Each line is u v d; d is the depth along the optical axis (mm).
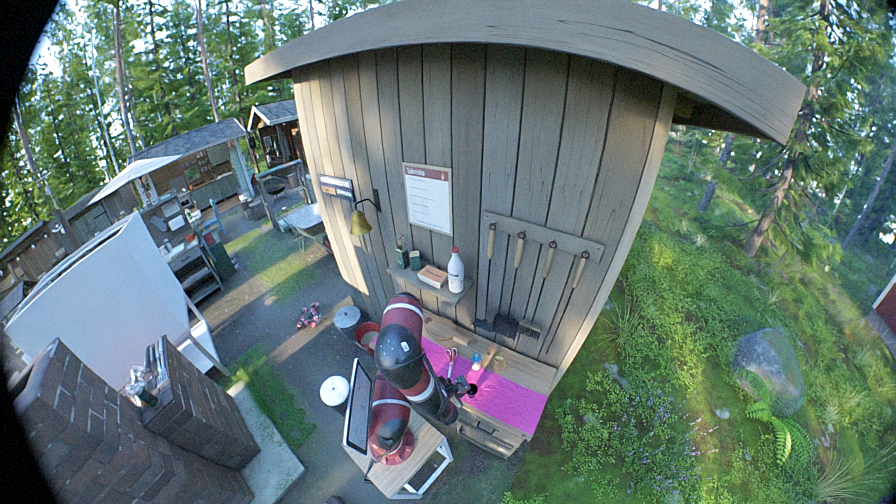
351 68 870
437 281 1107
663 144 508
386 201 1215
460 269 1034
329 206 1586
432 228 1134
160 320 904
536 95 621
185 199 4522
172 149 3156
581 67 515
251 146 6692
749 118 226
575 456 1203
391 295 1737
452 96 748
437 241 1169
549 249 813
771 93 176
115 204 1970
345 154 1198
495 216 907
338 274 2983
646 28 254
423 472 1264
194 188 4841
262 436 1177
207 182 5106
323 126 1178
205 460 652
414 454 803
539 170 746
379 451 659
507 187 838
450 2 380
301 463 1122
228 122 4701
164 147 3051
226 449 822
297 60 693
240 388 1440
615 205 672
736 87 216
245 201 4716
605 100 533
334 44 575
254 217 4361
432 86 759
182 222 1906
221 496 567
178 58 7094
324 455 1244
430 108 813
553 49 362
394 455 759
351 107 997
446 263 1219
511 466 1318
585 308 925
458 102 751
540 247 905
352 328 2042
